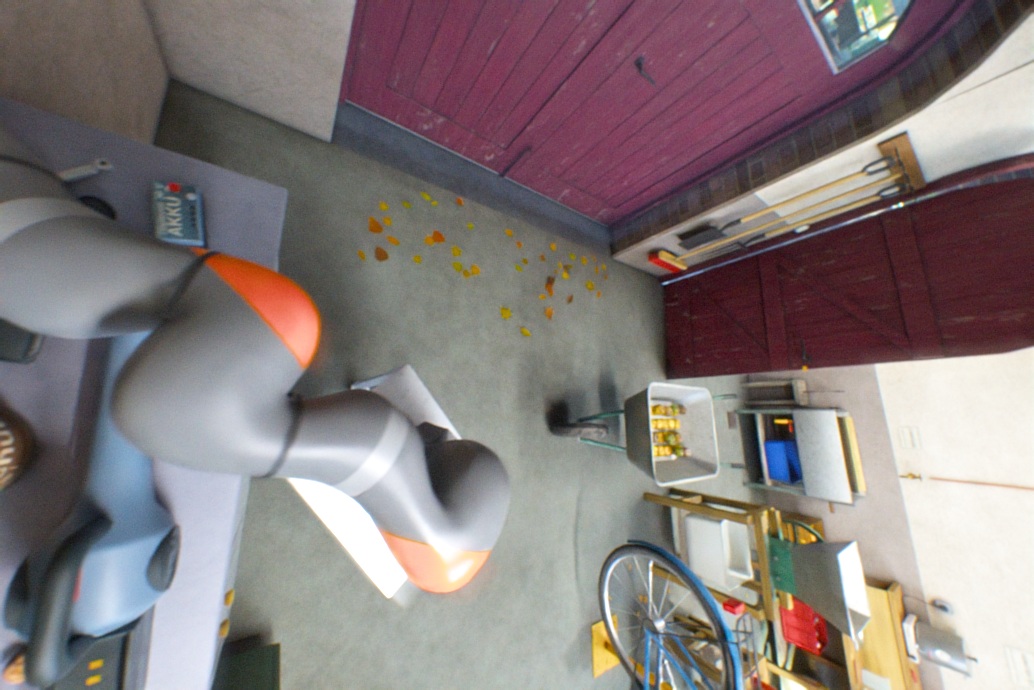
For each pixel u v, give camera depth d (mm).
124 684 484
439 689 1648
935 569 2904
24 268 297
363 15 1462
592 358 2667
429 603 1686
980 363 2837
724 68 1665
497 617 1875
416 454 465
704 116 1933
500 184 2418
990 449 2749
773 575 2089
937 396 3003
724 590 3178
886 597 2924
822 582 1865
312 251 1648
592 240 2915
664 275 3374
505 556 1963
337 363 1629
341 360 1641
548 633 2040
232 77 1439
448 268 2063
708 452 2346
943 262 1930
